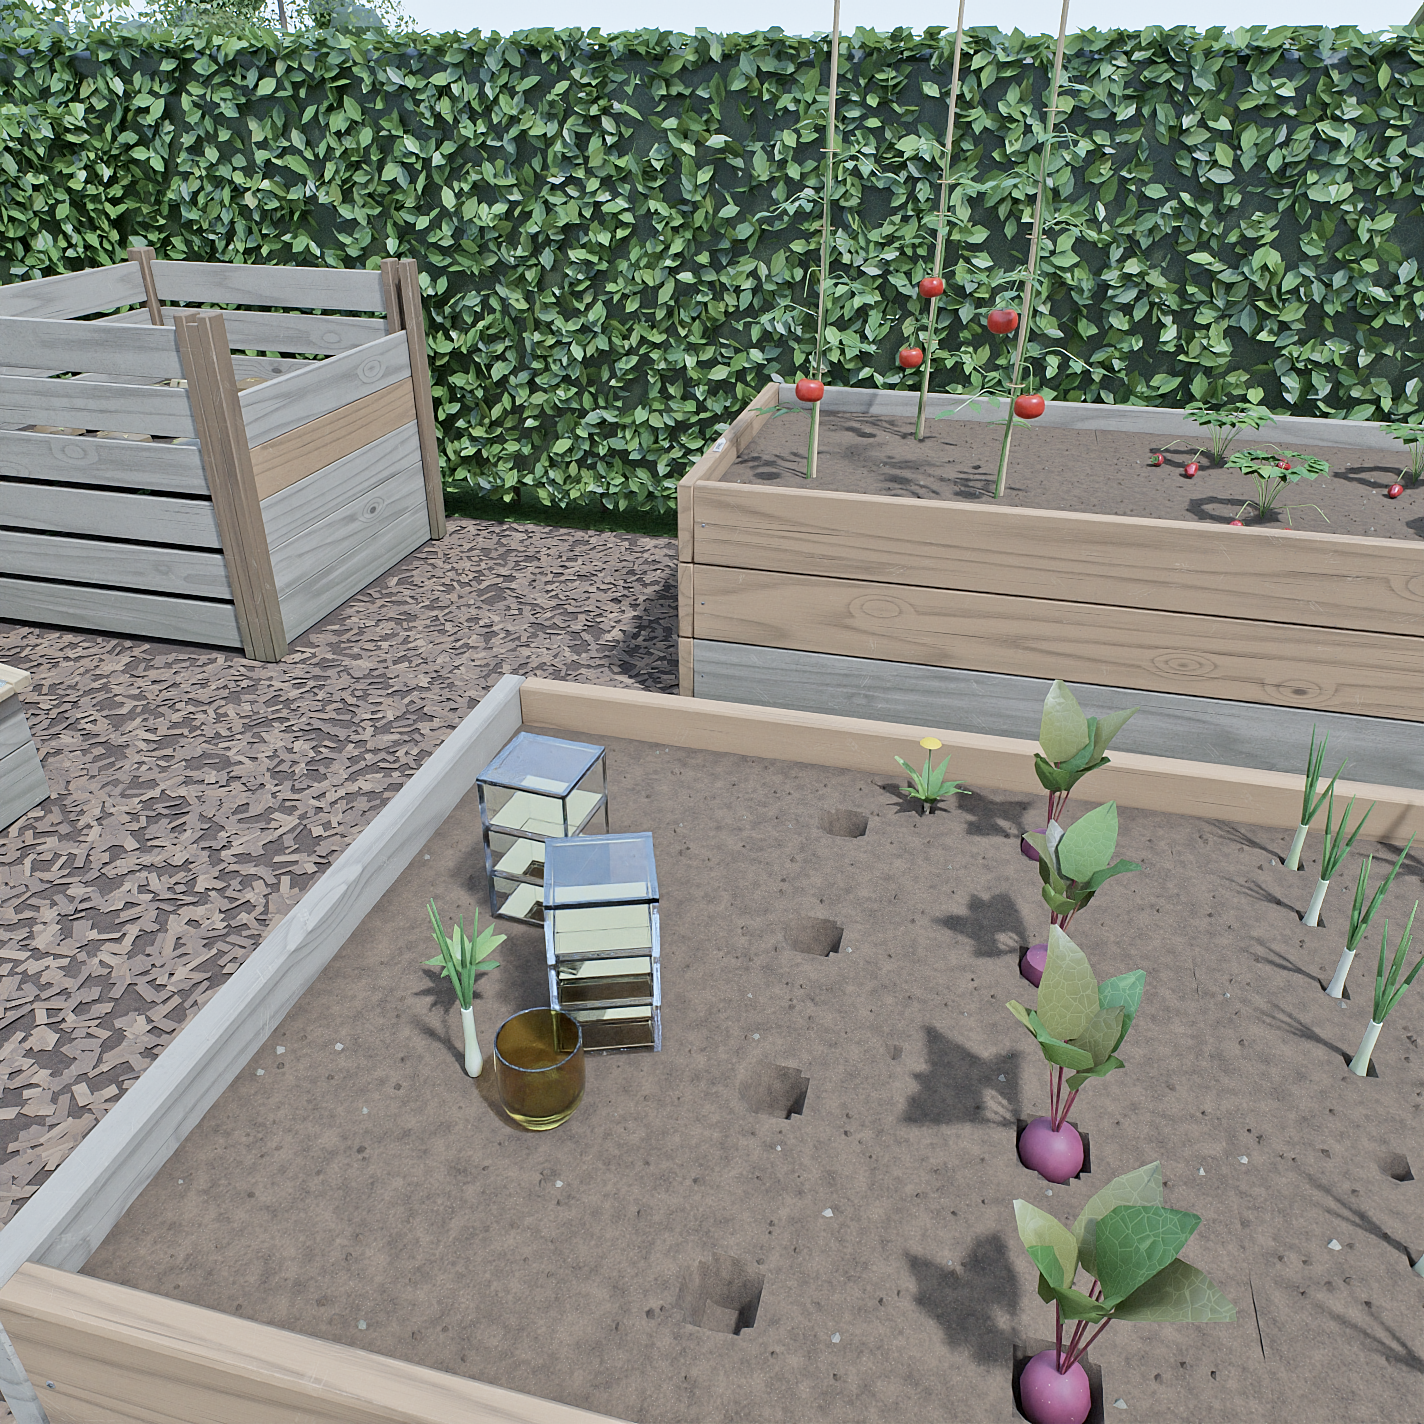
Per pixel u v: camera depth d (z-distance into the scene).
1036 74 2.880
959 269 3.111
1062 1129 0.981
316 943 1.164
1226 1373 0.817
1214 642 2.323
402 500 3.502
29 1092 1.666
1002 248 3.089
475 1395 0.738
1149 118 2.866
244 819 2.296
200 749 2.528
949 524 2.342
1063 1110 0.970
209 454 2.656
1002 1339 0.837
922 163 3.020
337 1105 1.026
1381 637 2.236
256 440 2.766
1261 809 1.420
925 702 2.550
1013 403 2.463
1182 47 2.757
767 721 1.536
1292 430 2.980
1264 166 2.854
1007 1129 1.007
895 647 2.504
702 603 2.568
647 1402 0.796
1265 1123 1.017
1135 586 2.308
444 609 3.226
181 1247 0.897
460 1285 0.872
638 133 3.177
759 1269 0.886
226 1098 1.030
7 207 3.257
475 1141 0.990
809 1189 0.950
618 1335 0.839
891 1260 0.894
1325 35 2.685
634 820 1.426
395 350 3.349
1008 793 1.489
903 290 3.171
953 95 2.614
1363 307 2.927
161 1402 0.801
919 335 3.227
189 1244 0.899
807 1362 0.821
